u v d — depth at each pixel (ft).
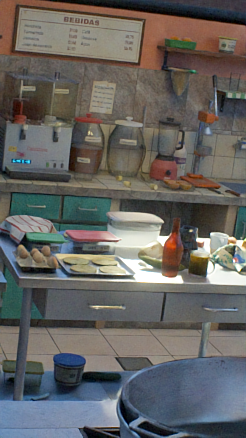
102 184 18.336
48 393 13.519
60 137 18.299
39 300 12.037
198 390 7.789
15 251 12.241
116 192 18.155
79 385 14.081
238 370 7.832
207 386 7.811
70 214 18.049
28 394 13.512
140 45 19.583
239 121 20.717
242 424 7.800
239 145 20.462
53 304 11.727
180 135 20.350
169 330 19.337
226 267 13.194
